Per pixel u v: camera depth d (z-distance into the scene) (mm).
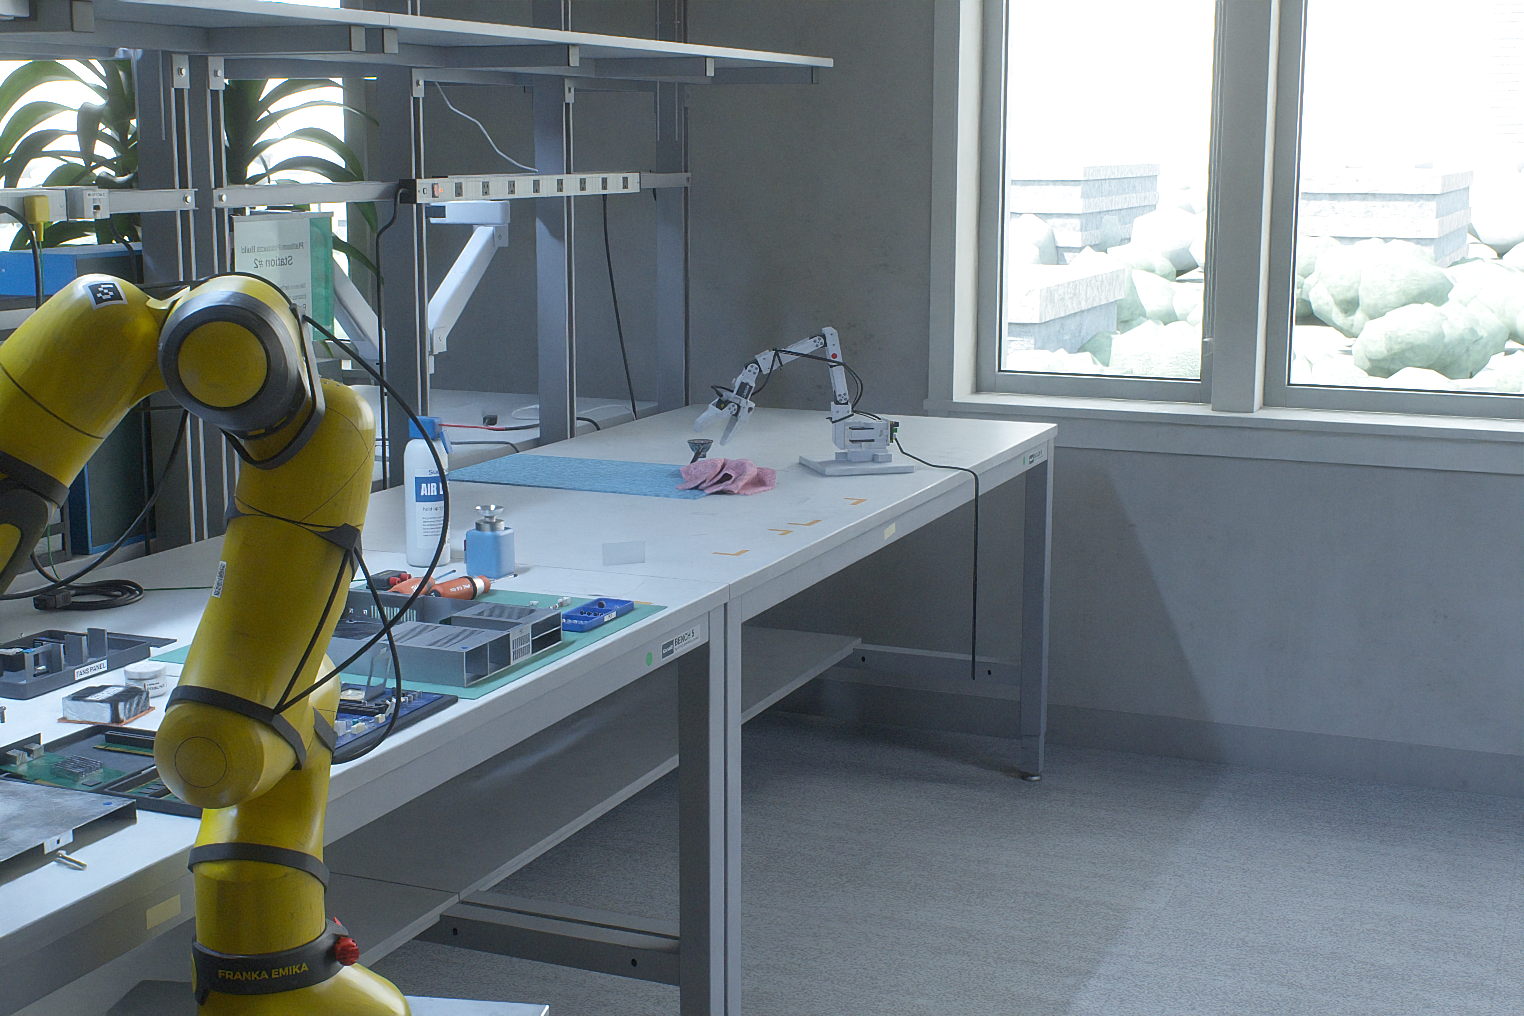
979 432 4465
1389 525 4610
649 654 2724
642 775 3805
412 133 3727
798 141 5016
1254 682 4786
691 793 2953
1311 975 3614
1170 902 3959
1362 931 3816
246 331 1592
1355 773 4723
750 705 4278
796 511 3511
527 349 5402
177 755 1647
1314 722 4746
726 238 5130
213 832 1771
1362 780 4717
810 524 3392
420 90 3733
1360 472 4617
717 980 3014
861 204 4978
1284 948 3735
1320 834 4349
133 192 3030
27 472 1615
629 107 5178
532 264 5356
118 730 2170
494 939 3128
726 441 3950
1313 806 4532
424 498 3020
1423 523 4580
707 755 2933
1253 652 4775
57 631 2565
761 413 4768
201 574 2993
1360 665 4684
